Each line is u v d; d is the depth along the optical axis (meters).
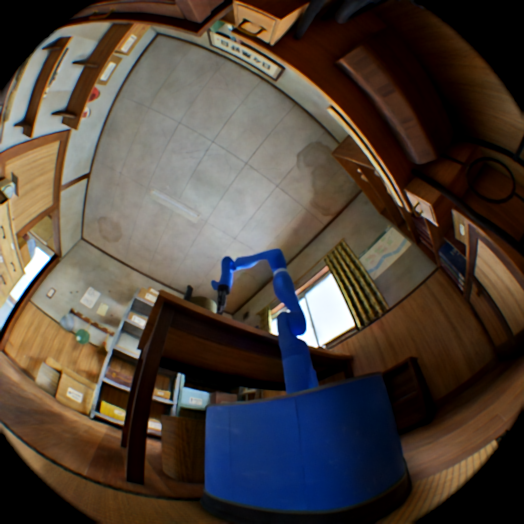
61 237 1.619
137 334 2.032
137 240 2.406
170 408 1.663
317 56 0.239
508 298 0.176
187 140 1.655
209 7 0.099
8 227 0.386
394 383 0.805
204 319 0.757
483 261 0.310
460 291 0.692
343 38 0.183
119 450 0.371
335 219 2.303
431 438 0.196
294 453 0.180
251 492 0.139
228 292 1.004
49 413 0.260
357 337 1.331
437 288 0.897
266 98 1.415
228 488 0.156
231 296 3.221
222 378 1.209
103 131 1.366
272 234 2.472
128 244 2.435
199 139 1.664
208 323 0.766
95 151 1.486
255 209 2.237
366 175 1.088
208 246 2.547
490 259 0.258
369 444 0.144
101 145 1.474
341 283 1.690
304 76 0.283
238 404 0.300
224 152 1.782
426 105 0.203
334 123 1.303
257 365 1.134
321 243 2.343
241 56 0.886
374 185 1.132
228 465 0.201
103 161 1.613
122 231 2.287
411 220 1.007
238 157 1.828
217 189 2.050
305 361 0.483
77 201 1.691
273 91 1.363
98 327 1.733
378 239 1.582
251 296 3.240
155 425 1.196
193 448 0.379
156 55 0.907
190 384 2.089
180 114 1.455
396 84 0.195
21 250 0.594
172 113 1.433
